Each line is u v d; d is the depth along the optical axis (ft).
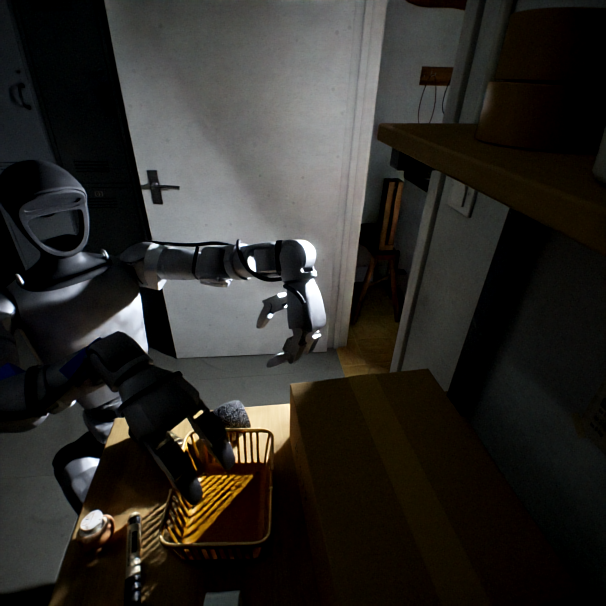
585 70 0.848
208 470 1.976
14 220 1.814
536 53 0.888
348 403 1.844
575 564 1.612
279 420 2.286
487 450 2.234
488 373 2.186
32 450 5.258
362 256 9.353
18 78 5.335
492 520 1.372
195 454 2.071
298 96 4.829
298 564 1.618
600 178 0.660
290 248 1.872
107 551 1.640
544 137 0.942
